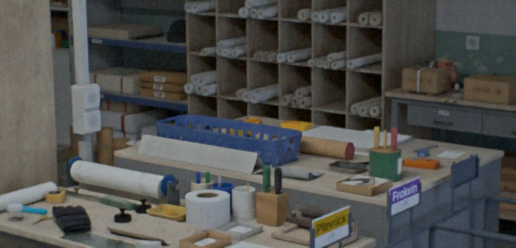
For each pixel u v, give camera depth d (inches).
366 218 150.74
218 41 276.08
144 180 163.36
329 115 270.26
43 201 166.55
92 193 170.78
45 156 175.32
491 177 173.51
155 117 316.48
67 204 164.83
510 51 256.68
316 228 128.83
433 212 159.09
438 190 159.53
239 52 274.82
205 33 289.50
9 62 167.22
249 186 162.30
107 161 184.43
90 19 323.64
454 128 239.17
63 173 208.06
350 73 257.42
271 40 280.32
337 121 273.48
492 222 175.83
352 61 254.21
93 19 324.61
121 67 328.05
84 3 175.43
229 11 280.90
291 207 158.25
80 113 177.06
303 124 192.26
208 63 291.94
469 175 160.23
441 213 161.16
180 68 319.30
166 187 161.77
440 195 160.22
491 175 173.42
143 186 163.20
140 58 328.19
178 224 151.61
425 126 269.38
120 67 328.07
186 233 149.85
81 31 175.63
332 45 267.64
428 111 242.32
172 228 151.65
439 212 160.61
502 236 146.76
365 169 165.13
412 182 146.21
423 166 165.27
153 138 175.09
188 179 169.40
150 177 163.30
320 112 266.92
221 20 278.76
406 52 257.61
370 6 260.97
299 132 171.59
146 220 154.62
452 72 256.44
